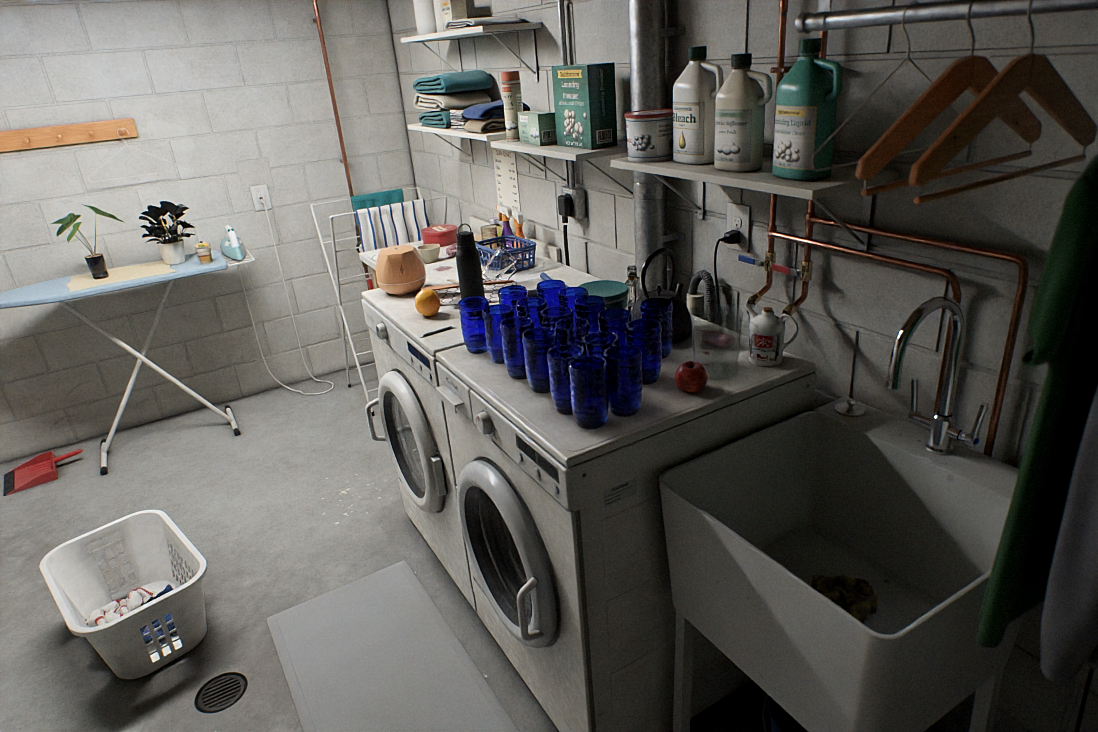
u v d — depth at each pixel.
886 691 1.105
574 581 1.503
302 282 4.015
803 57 1.424
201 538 2.841
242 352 3.970
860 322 1.704
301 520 2.903
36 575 2.702
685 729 1.771
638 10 1.919
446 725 1.953
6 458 3.547
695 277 2.103
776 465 1.670
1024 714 1.607
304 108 3.732
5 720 2.090
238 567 2.657
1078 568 0.840
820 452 1.700
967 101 1.354
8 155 3.174
